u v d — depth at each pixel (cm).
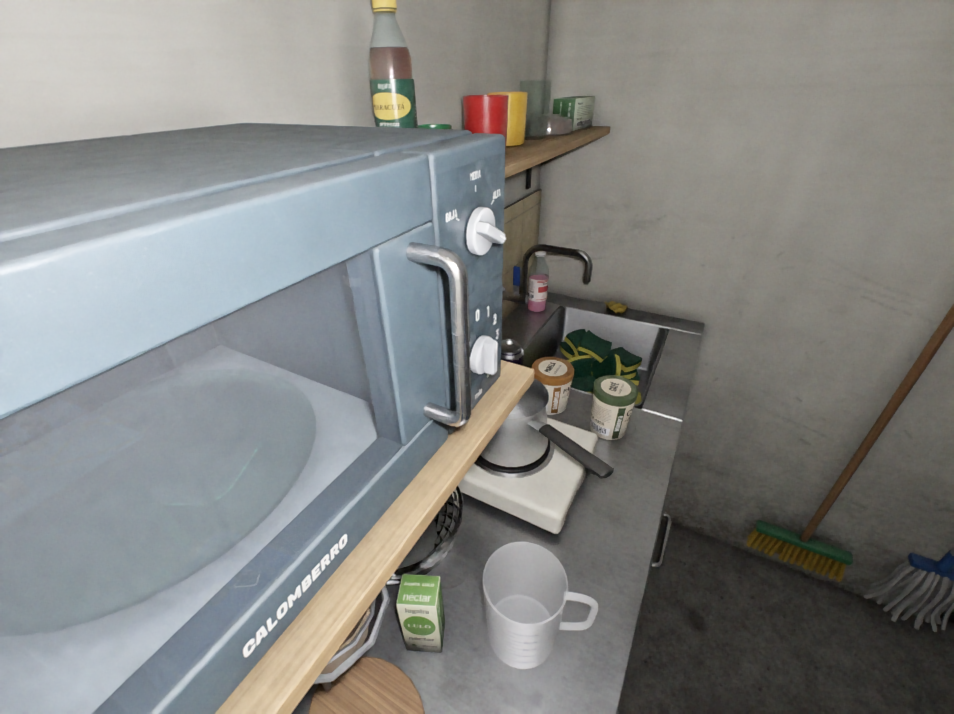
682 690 127.5
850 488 132.7
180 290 15.6
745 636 139.2
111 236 13.5
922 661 132.2
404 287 27.5
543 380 91.4
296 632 27.2
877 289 105.7
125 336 14.4
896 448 120.9
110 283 13.7
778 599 148.6
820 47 90.7
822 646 136.3
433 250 25.8
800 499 142.5
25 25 33.8
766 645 136.9
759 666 132.1
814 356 119.8
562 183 130.6
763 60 95.9
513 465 73.8
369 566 30.7
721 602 148.2
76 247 12.8
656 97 108.8
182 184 19.0
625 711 123.6
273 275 18.8
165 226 14.7
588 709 51.7
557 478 73.5
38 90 35.3
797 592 150.5
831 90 93.0
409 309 28.6
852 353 114.9
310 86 56.7
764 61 95.9
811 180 101.9
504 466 74.8
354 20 60.1
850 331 112.7
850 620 142.5
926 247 97.7
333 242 21.4
